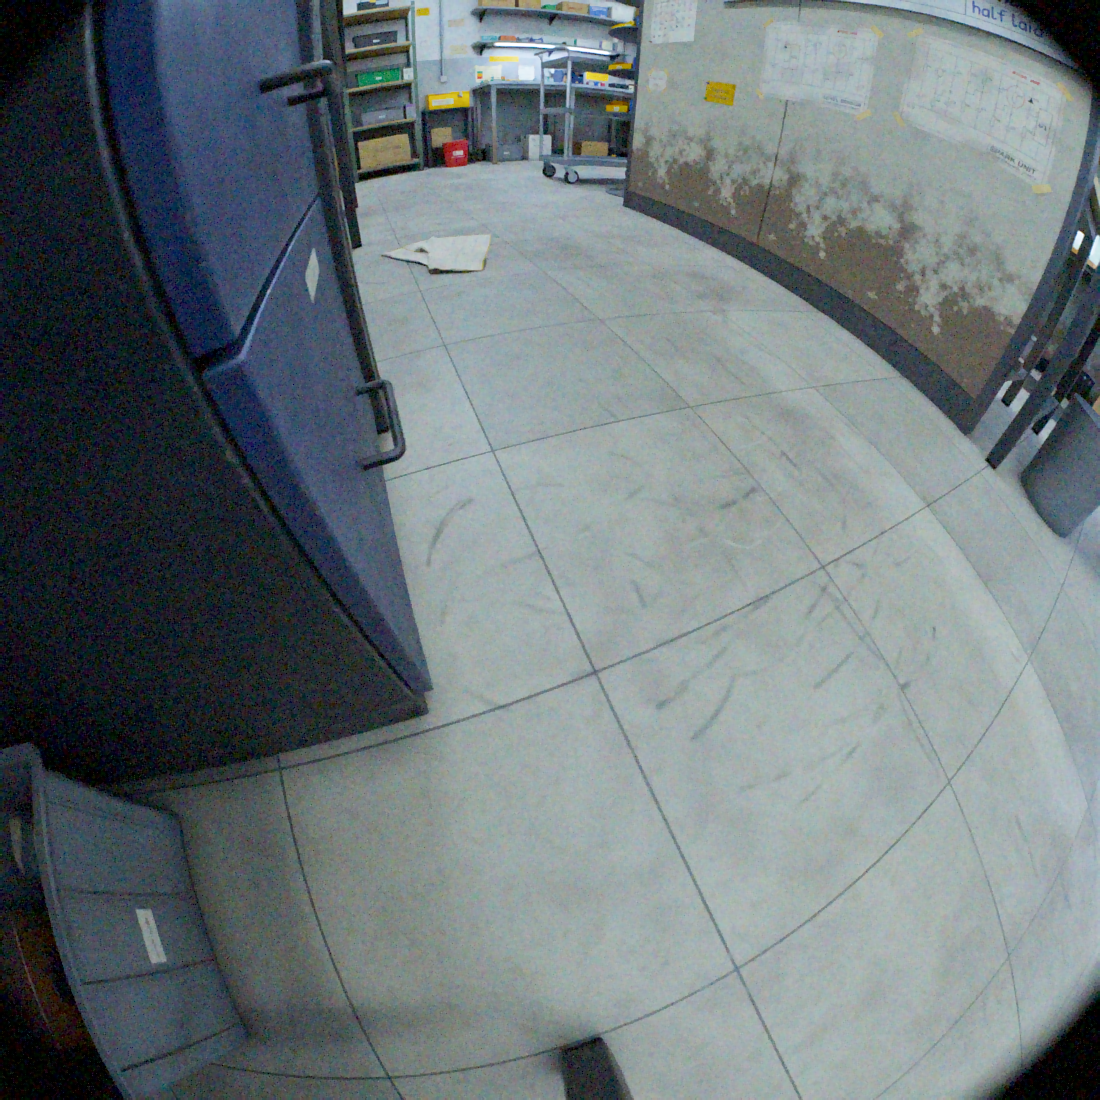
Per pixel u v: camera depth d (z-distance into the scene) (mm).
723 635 432
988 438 728
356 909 265
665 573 477
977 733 335
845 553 498
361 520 246
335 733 342
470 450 587
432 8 1732
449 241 1211
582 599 456
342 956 234
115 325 67
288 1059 145
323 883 275
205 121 54
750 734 369
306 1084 129
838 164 696
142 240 59
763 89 725
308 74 100
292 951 227
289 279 162
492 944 257
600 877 296
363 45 1728
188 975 151
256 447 121
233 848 278
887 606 450
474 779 346
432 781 343
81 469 86
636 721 381
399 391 673
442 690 394
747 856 299
